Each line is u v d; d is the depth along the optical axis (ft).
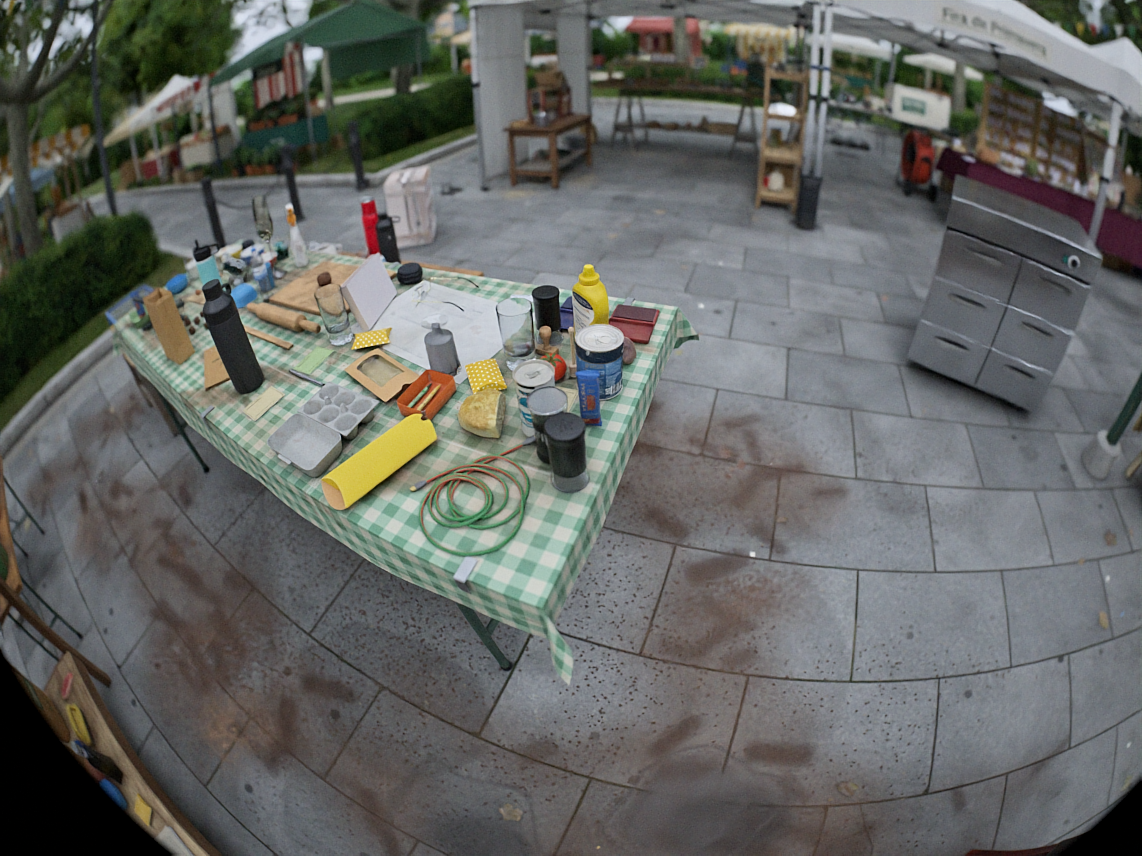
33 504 2.278
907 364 6.889
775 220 12.558
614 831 1.784
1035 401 5.125
